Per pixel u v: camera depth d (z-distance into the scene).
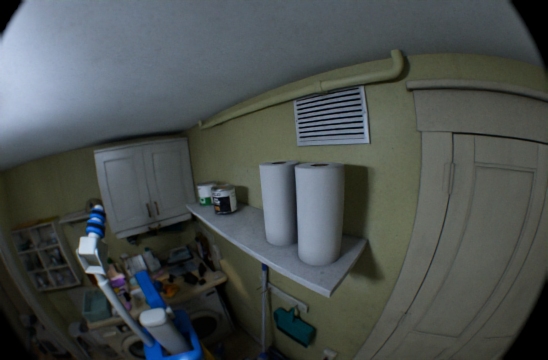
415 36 0.176
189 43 0.238
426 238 0.284
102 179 0.889
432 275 0.261
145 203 1.139
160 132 1.237
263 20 0.206
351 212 0.462
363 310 0.444
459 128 0.199
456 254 0.218
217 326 1.217
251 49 0.301
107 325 0.564
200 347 0.539
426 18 0.115
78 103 0.272
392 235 0.372
